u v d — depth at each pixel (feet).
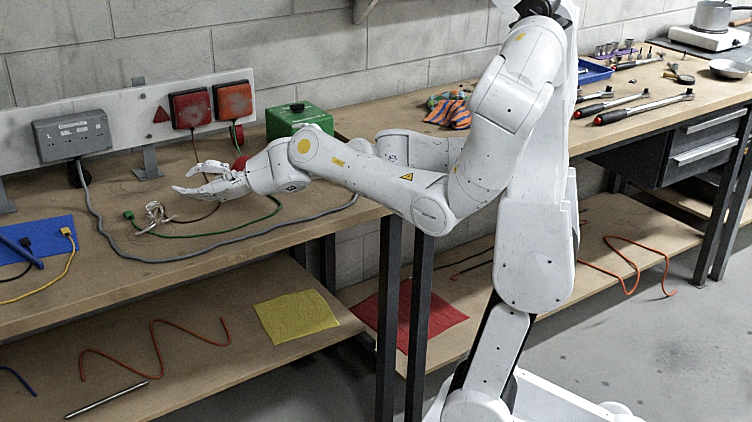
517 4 3.880
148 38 5.852
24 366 5.924
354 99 7.331
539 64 3.409
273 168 4.642
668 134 7.897
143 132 5.473
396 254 5.898
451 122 6.922
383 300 6.119
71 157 5.099
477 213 9.249
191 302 6.752
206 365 5.985
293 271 7.250
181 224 5.116
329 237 7.664
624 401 7.797
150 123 5.475
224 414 7.496
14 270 4.558
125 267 4.616
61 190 5.533
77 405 5.549
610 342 8.680
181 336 6.309
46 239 4.879
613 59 8.786
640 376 8.156
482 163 3.647
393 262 5.917
